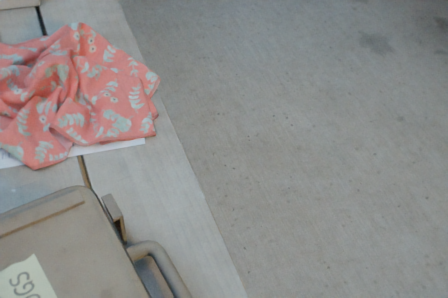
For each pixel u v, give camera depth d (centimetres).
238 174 196.1
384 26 247.5
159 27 249.3
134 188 75.1
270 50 238.4
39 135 80.2
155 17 253.9
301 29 247.1
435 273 171.3
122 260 60.5
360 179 194.2
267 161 199.7
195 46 240.7
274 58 235.1
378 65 231.4
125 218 72.0
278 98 219.9
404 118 212.2
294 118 213.0
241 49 239.1
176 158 78.3
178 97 221.0
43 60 83.0
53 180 76.1
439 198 188.8
